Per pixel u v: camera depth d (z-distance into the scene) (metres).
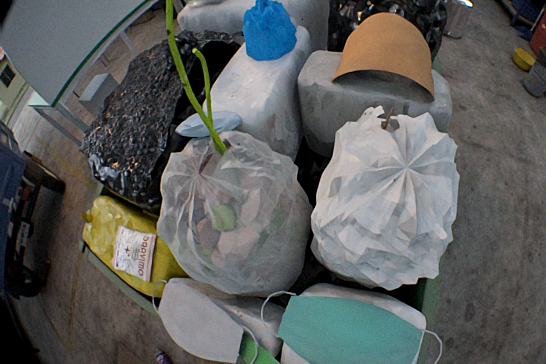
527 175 1.159
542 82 1.321
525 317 0.762
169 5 0.102
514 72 1.654
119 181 0.274
